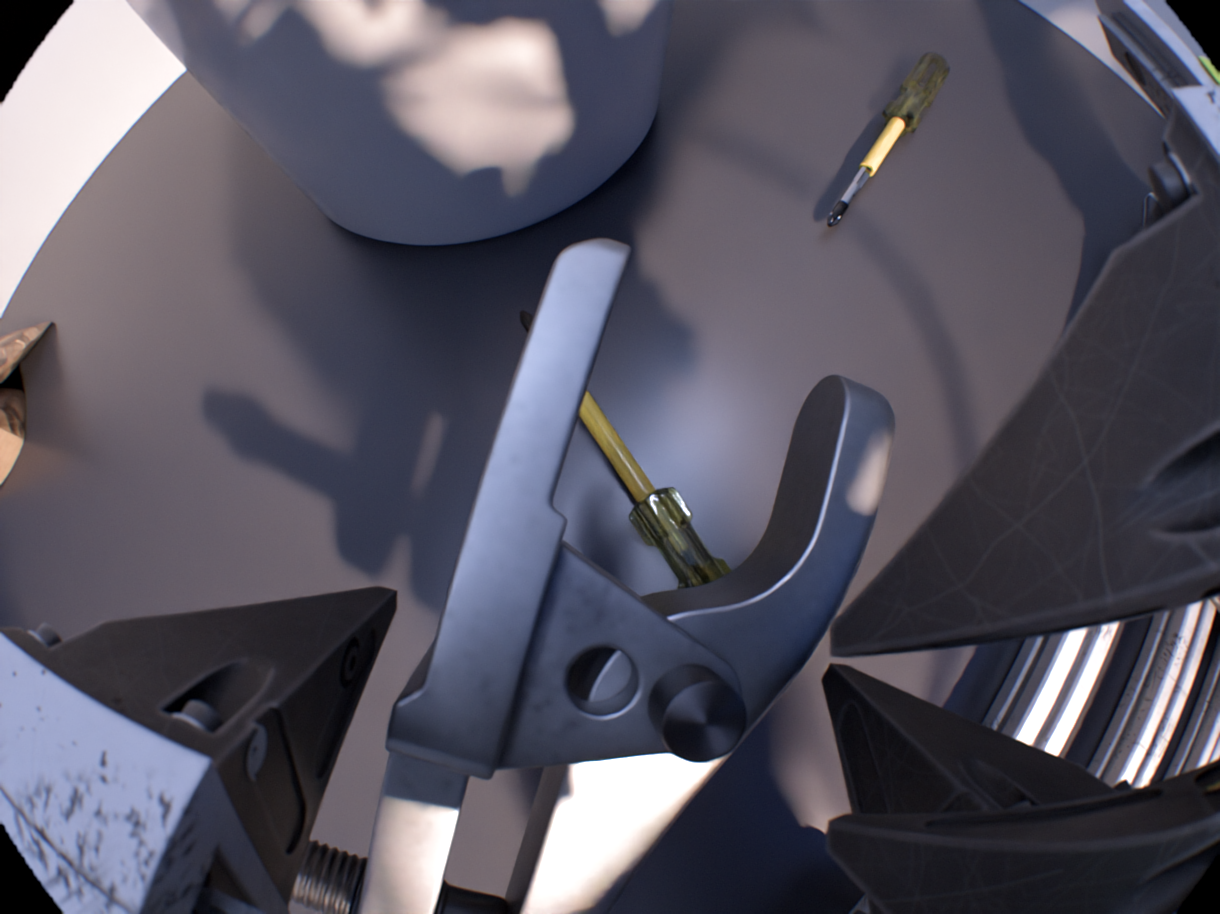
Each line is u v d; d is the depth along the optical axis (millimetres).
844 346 259
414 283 274
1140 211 282
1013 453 50
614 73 205
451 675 82
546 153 226
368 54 144
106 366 273
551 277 88
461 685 82
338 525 245
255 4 110
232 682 60
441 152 201
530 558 85
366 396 260
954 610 53
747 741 219
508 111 191
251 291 278
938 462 244
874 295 265
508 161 220
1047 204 280
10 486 257
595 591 94
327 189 226
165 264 288
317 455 254
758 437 250
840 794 212
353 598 97
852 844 56
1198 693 205
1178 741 199
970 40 321
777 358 258
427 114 179
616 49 192
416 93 167
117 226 303
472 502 246
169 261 289
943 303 264
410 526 244
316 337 269
